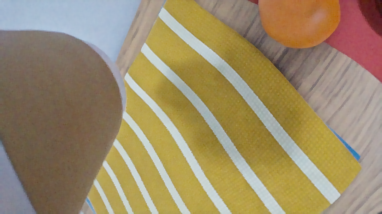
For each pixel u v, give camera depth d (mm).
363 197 166
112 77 78
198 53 265
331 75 188
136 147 342
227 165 248
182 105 284
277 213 213
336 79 186
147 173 329
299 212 200
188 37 272
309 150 195
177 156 292
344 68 181
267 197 221
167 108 299
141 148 335
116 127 76
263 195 223
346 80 180
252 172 231
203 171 267
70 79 51
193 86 273
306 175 197
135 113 341
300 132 199
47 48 51
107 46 375
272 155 217
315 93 197
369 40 161
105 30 354
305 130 196
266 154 221
